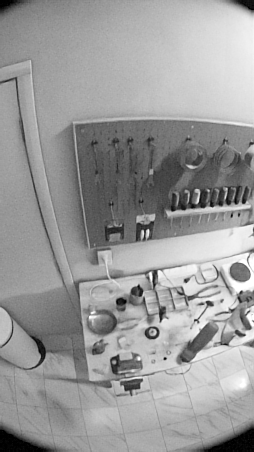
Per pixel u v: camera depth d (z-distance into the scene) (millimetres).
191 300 1200
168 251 1275
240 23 496
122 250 1198
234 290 1165
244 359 1580
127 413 1285
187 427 1124
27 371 1523
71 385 1477
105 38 540
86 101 685
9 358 1286
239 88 708
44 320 1616
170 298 1214
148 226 957
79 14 458
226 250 1397
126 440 1059
